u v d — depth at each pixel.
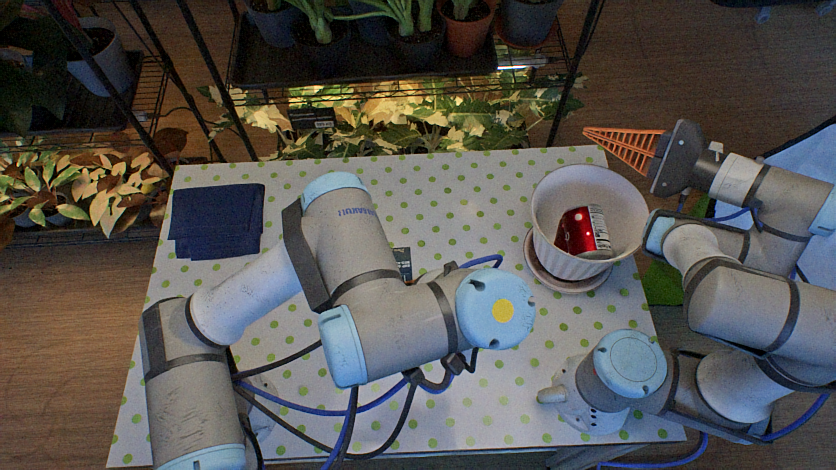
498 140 1.451
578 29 2.475
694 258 0.590
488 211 1.047
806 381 0.524
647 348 0.692
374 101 1.612
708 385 0.647
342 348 0.374
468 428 0.844
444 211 1.050
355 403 0.450
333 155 1.575
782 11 2.488
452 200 1.062
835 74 2.281
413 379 0.408
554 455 1.429
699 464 1.541
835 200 0.614
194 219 1.040
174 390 0.462
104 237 1.983
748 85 2.267
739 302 0.485
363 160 1.119
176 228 1.038
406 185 1.084
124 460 0.836
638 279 0.964
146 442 0.849
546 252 0.866
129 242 1.969
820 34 2.404
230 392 0.493
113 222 1.688
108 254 1.946
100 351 1.762
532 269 0.948
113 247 1.960
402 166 1.108
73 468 1.585
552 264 0.883
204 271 0.998
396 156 1.122
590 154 1.109
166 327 0.492
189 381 0.468
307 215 0.452
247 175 1.108
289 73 1.410
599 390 0.717
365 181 1.092
